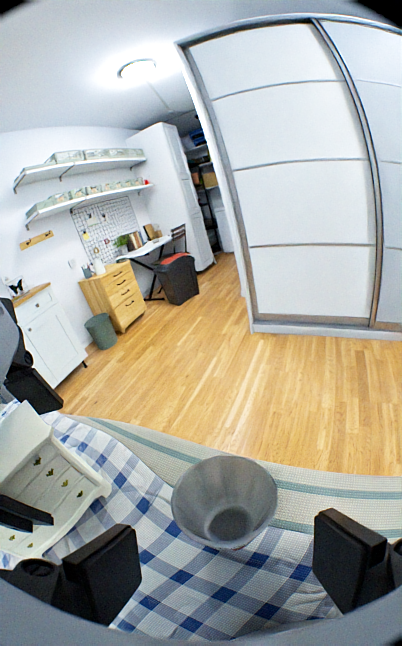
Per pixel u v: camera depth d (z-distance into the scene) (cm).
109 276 206.7
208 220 377.0
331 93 57.4
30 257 169.3
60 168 153.4
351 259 114.2
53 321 162.1
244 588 7.1
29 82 59.5
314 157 89.6
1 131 99.9
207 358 166.1
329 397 108.1
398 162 61.9
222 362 158.1
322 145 82.7
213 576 8.2
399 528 6.2
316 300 141.9
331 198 99.7
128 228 268.9
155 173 255.7
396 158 61.3
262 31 39.3
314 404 108.1
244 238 141.0
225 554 9.4
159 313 252.3
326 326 144.0
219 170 113.8
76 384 179.4
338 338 143.2
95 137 197.2
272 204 119.1
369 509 8.5
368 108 50.8
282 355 147.0
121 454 17.7
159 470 15.9
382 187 76.8
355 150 74.6
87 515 13.0
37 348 150.1
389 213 82.9
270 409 115.0
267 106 80.3
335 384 113.5
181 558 9.6
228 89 80.3
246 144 101.7
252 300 166.5
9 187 133.8
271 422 108.1
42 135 141.2
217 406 127.2
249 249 144.2
